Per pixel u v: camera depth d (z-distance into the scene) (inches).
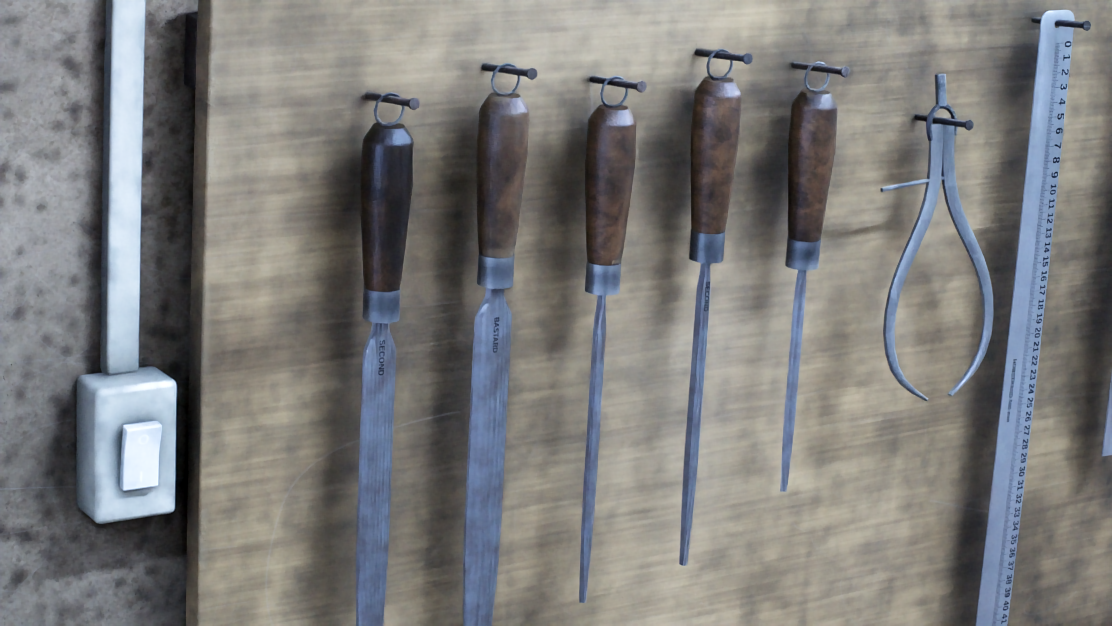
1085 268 73.32
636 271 64.82
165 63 57.90
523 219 62.59
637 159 63.91
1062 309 73.26
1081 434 75.06
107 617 60.89
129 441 58.17
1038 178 70.07
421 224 61.08
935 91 67.43
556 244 63.30
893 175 68.50
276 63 57.89
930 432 71.74
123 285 58.29
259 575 61.26
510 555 65.09
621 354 65.26
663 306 65.56
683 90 64.10
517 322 63.30
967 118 69.38
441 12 59.82
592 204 62.21
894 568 72.41
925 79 68.22
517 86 60.30
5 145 56.34
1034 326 71.47
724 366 67.15
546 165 62.52
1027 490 74.46
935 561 73.21
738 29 64.50
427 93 60.21
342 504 61.99
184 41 58.01
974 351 71.82
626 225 62.62
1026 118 70.54
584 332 64.46
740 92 65.06
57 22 56.22
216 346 59.00
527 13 61.08
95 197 57.86
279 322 59.73
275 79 57.98
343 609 62.81
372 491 61.05
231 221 58.35
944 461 72.33
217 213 58.11
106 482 58.49
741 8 64.38
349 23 58.61
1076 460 75.24
